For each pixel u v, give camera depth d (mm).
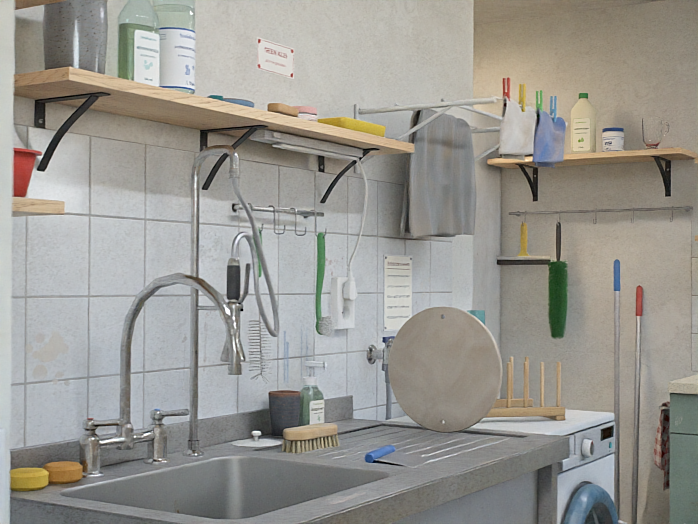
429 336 2655
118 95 1937
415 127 2815
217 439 2402
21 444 1953
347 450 2375
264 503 2214
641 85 4611
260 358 2438
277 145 2410
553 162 3001
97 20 1906
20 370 1952
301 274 2692
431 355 2652
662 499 4536
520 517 2640
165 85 2129
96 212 2110
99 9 1911
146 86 1943
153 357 2243
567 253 4771
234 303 2192
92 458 1995
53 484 1924
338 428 2677
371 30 2989
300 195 2690
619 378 4412
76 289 2066
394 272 3074
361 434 2612
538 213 4802
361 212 2931
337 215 2831
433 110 3017
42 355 1994
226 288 2204
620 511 4629
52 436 2014
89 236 2096
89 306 2095
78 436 2068
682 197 4513
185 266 2328
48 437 2006
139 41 2027
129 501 2009
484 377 2577
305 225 2708
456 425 2613
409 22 3168
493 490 2678
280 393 2494
